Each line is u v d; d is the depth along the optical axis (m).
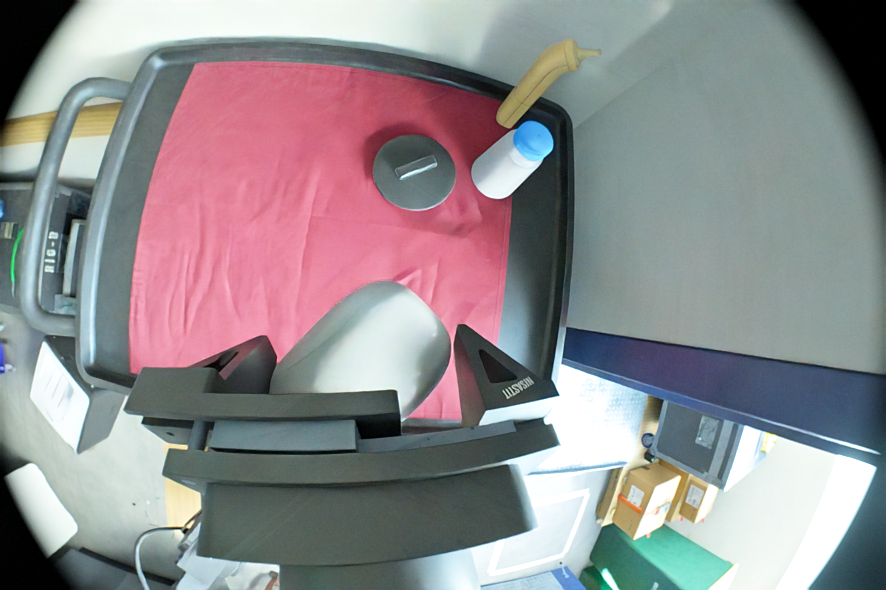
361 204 0.305
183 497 0.344
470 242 0.334
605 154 0.345
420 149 0.308
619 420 1.354
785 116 0.110
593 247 0.371
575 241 0.413
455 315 0.332
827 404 0.084
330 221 0.297
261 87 0.268
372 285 0.123
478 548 1.288
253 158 0.273
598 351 0.335
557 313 0.349
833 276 0.091
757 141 0.139
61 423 0.576
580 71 0.286
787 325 0.123
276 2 0.203
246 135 0.268
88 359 0.210
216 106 0.255
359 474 0.055
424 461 0.059
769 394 0.127
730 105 0.157
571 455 1.325
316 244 0.294
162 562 0.841
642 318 0.276
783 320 0.127
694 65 0.184
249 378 0.091
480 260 0.338
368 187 0.306
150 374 0.061
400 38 0.277
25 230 0.142
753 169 0.148
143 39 0.194
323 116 0.290
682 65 0.198
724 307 0.180
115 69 0.224
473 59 0.306
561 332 0.342
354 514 0.050
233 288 0.272
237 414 0.060
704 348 0.206
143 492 0.853
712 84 0.170
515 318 0.350
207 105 0.252
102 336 0.224
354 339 0.106
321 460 0.056
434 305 0.326
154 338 0.246
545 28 0.232
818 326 0.100
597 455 1.342
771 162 0.131
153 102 0.229
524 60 0.292
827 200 0.091
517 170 0.269
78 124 0.297
